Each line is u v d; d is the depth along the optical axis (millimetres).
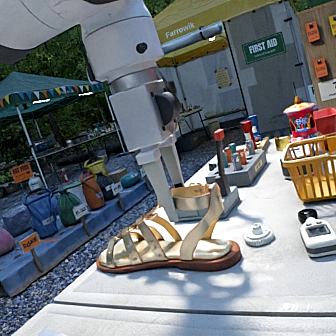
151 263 461
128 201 3630
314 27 1579
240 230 502
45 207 2903
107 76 382
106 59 351
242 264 404
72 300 442
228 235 498
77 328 370
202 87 7917
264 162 821
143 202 3695
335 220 437
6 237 2773
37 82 7637
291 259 380
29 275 2380
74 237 2852
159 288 407
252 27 4234
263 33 4199
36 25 290
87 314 394
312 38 1599
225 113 7249
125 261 478
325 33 1601
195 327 317
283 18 4038
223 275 393
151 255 469
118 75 367
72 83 8077
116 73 367
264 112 4514
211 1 4783
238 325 299
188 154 6006
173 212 405
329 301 291
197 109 6477
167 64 7693
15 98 6155
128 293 418
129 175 4000
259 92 4457
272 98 4414
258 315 312
